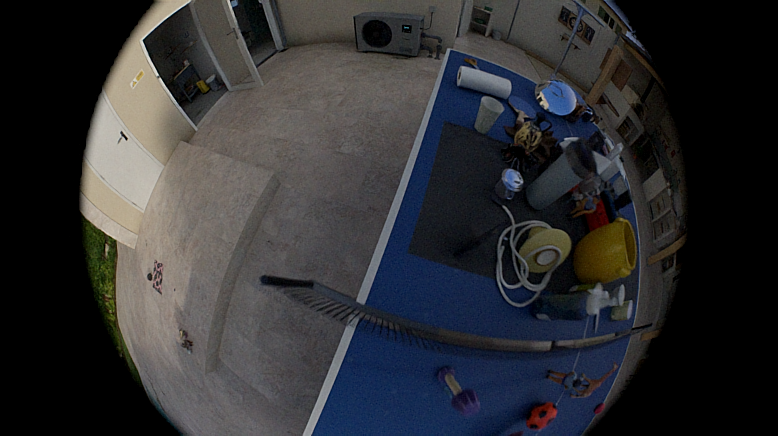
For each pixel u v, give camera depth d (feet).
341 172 4.624
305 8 6.419
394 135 5.090
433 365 1.022
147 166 3.595
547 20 6.051
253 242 3.912
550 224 1.412
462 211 1.492
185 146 5.012
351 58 7.330
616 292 0.833
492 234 0.964
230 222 3.597
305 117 5.562
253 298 3.367
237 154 5.092
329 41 8.566
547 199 1.236
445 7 5.247
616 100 5.580
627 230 0.701
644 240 3.021
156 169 4.205
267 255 3.791
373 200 4.302
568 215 1.415
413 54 6.965
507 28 9.037
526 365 0.911
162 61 4.218
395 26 5.890
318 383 2.654
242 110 6.173
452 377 0.876
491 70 2.568
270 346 2.936
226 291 3.173
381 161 4.731
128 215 2.665
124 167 2.109
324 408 0.850
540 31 7.431
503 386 0.861
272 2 5.542
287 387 2.527
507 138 1.842
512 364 0.943
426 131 1.853
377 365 1.037
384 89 6.051
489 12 7.940
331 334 3.147
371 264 1.342
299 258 3.780
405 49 6.838
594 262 0.906
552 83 1.803
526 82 2.524
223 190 3.965
